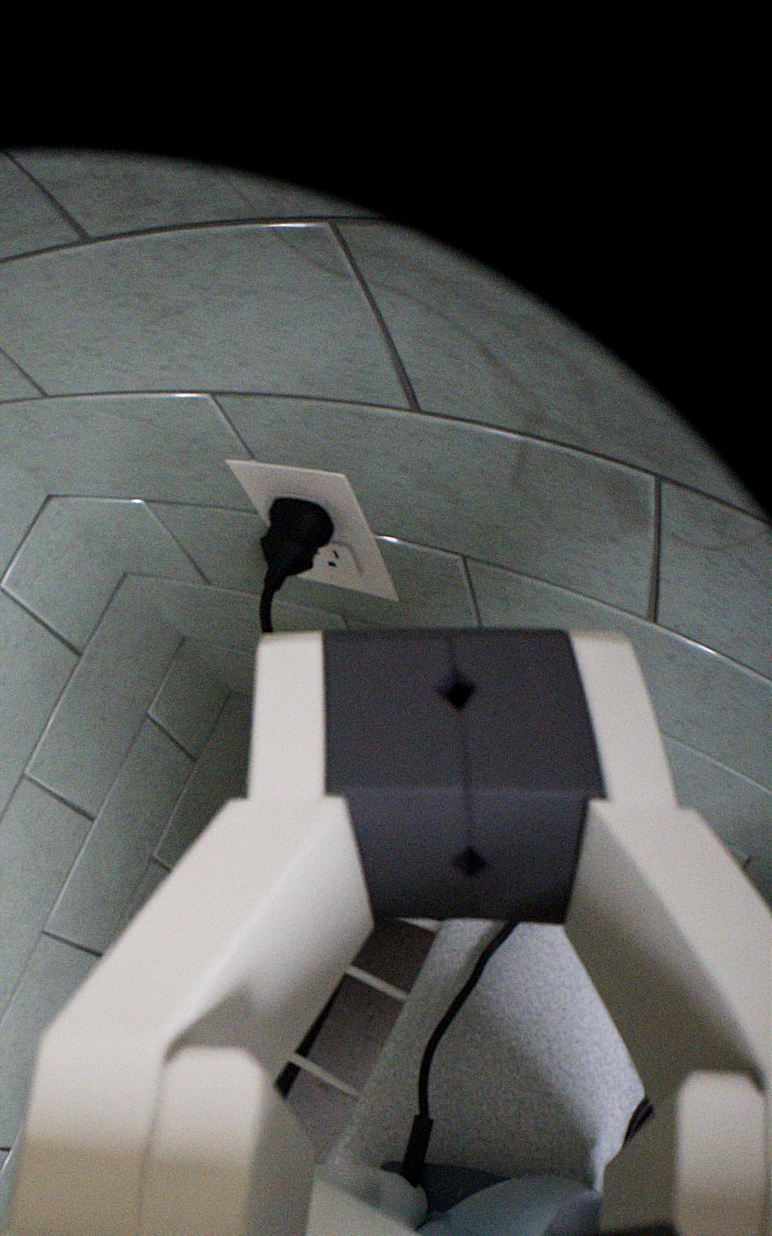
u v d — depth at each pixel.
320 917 0.053
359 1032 1.305
